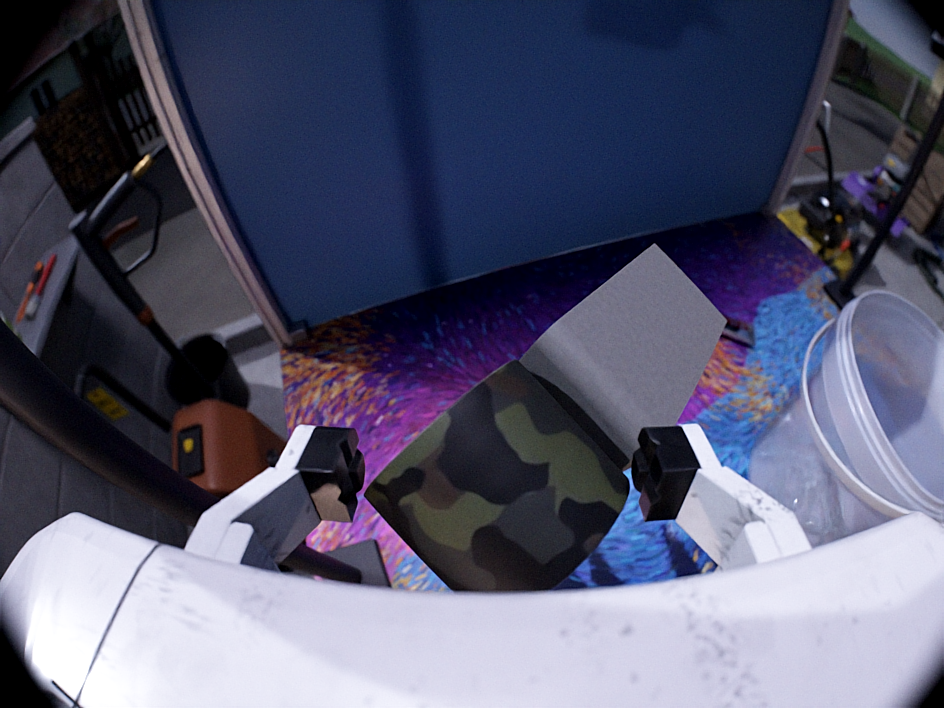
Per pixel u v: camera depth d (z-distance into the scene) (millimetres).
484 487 85
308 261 431
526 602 52
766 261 563
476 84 340
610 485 93
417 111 344
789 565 50
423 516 87
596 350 113
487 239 503
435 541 88
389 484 89
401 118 344
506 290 529
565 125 407
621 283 135
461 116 363
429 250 485
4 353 53
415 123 354
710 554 82
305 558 229
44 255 700
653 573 332
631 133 438
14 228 562
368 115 330
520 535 83
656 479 86
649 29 328
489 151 406
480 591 86
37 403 64
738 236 596
